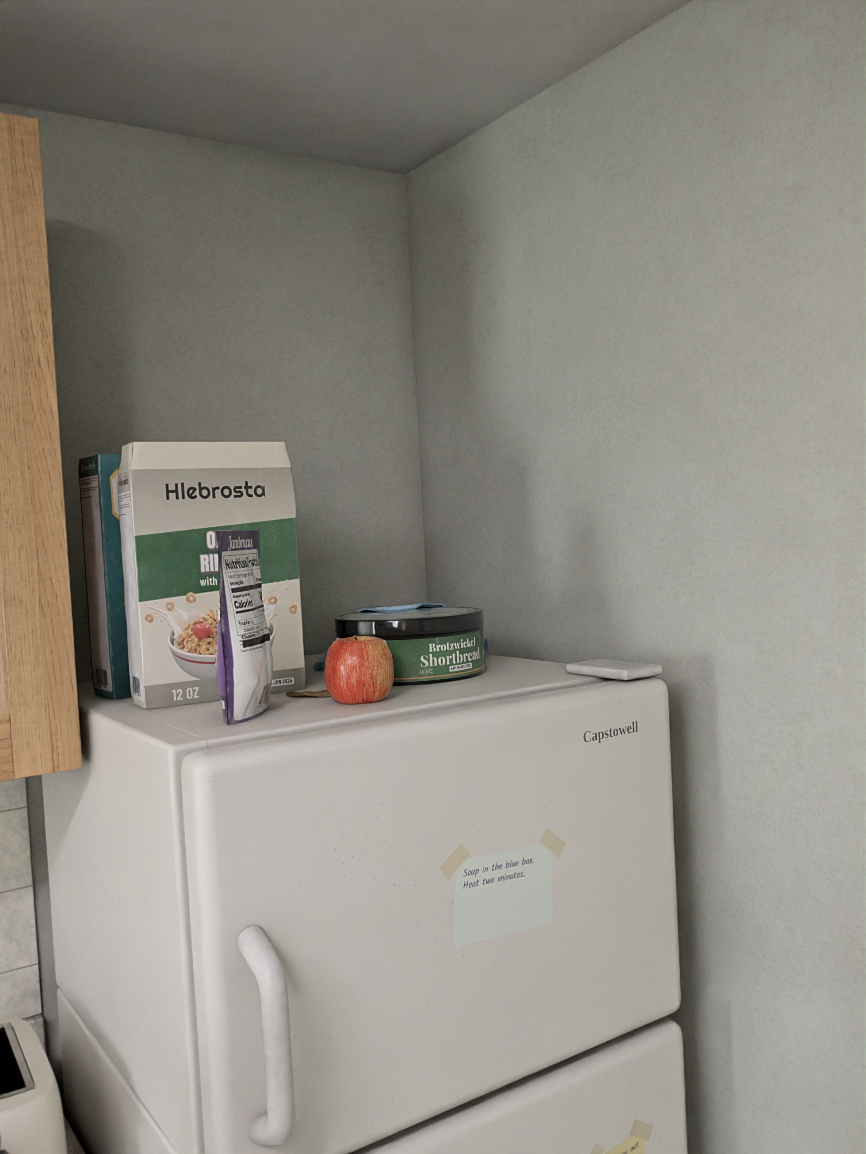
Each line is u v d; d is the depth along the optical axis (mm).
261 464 1179
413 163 1663
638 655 1332
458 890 1005
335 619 1261
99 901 1144
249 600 1034
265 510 1181
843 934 1102
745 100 1135
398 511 1712
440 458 1683
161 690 1124
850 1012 1102
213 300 1528
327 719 1002
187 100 1384
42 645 1089
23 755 1079
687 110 1204
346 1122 937
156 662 1121
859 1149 1104
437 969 992
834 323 1061
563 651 1457
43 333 1087
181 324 1501
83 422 1424
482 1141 1024
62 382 1408
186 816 881
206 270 1522
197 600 1143
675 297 1239
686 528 1249
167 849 931
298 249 1605
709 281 1194
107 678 1211
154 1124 1031
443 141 1576
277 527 1189
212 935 867
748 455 1164
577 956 1093
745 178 1142
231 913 873
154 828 959
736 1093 1243
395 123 1497
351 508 1662
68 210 1410
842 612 1077
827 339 1070
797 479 1112
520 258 1477
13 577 1072
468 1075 1014
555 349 1427
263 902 890
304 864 911
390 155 1623
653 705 1154
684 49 1201
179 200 1498
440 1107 997
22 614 1077
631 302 1300
